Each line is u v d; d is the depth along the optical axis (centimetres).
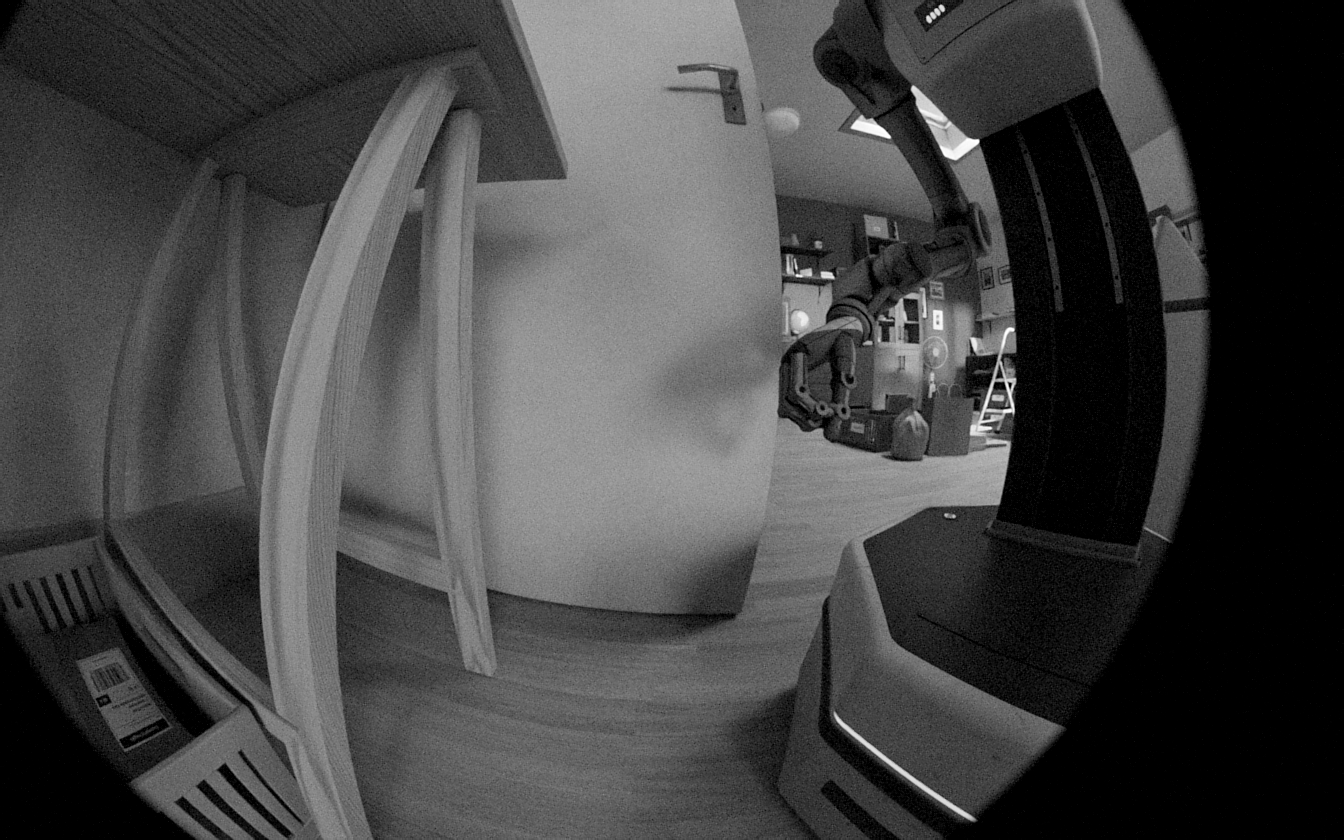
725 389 54.1
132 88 13.8
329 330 15.6
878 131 216.9
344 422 15.8
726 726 24.4
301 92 24.4
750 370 53.7
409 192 20.3
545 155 38.6
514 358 60.1
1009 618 7.8
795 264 340.1
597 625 48.7
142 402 27.1
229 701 7.5
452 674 33.8
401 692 28.1
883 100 35.9
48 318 12.3
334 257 17.1
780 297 54.1
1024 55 9.5
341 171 41.2
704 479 53.0
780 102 221.4
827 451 171.1
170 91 17.2
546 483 56.9
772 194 56.0
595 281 59.3
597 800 15.4
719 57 60.4
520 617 49.7
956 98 20.6
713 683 32.9
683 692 32.0
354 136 30.1
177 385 33.6
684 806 13.4
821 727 12.8
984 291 294.5
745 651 38.7
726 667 35.9
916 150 37.3
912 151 38.0
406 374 63.2
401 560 34.2
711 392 54.4
